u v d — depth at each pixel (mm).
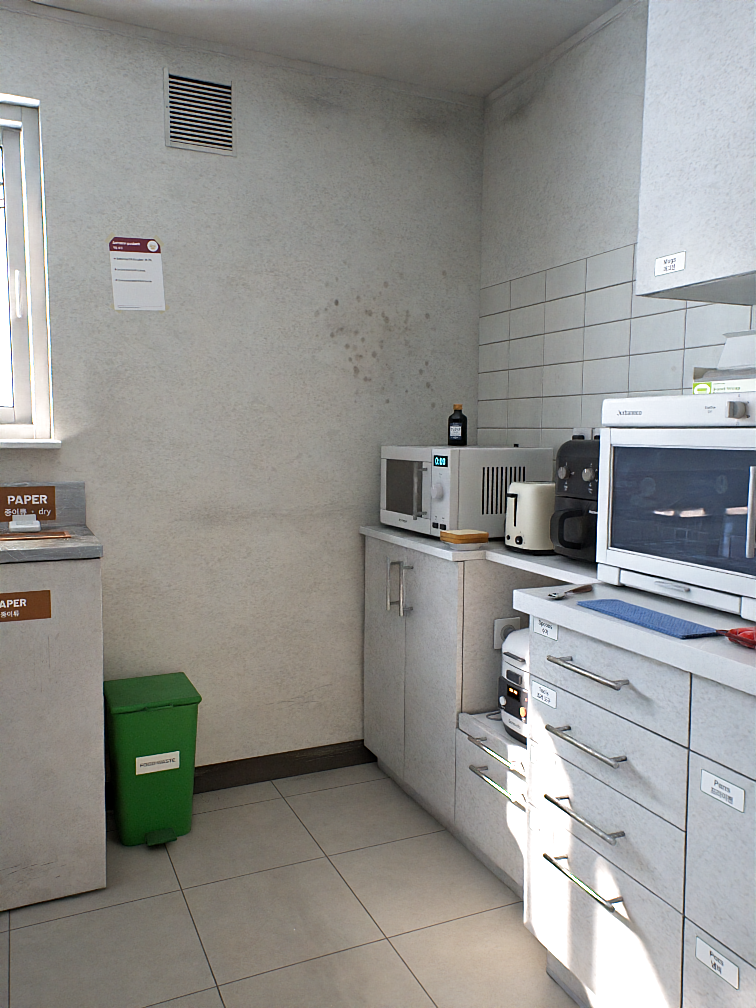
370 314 2802
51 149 2357
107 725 2476
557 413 2572
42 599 2007
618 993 1521
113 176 2430
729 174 1540
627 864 1483
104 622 2530
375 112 2746
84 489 2456
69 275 2404
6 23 2288
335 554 2827
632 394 2264
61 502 2433
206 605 2656
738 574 1436
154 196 2481
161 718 2339
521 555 2187
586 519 1972
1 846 2021
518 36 2459
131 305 2479
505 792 1988
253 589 2717
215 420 2615
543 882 1722
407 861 2284
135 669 2581
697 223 1611
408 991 1767
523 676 2021
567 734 1628
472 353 2980
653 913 1428
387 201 2792
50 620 2019
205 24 2405
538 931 1745
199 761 2694
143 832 2365
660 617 1450
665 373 2150
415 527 2572
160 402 2540
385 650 2703
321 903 2083
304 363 2720
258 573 2719
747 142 1503
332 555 2823
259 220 2617
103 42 2390
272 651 2764
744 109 1508
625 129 2267
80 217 2403
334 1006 1721
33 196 2411
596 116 2374
